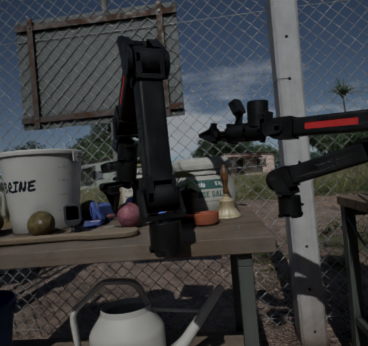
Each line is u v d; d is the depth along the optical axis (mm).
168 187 563
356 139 30592
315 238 1381
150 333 872
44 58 1642
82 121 1625
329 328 1527
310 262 1384
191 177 999
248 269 646
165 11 1567
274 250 623
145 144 557
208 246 634
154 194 547
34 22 1646
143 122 559
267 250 624
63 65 1633
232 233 677
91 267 2955
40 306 2118
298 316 1414
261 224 754
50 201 937
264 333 1531
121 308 983
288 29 1389
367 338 1414
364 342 1173
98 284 912
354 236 1175
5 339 972
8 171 921
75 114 1610
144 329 871
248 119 870
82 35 1623
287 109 1390
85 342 1179
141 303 972
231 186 1024
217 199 987
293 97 1388
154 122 566
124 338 848
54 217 946
